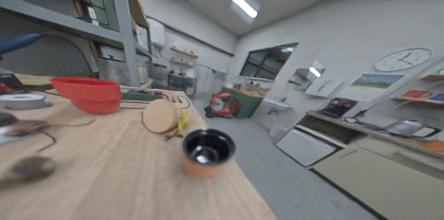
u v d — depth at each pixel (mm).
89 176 109
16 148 119
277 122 1986
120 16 366
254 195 128
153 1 1880
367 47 1102
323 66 1407
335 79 1309
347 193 952
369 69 1092
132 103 312
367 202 823
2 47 213
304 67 1599
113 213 87
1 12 363
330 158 1006
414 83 895
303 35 1608
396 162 719
